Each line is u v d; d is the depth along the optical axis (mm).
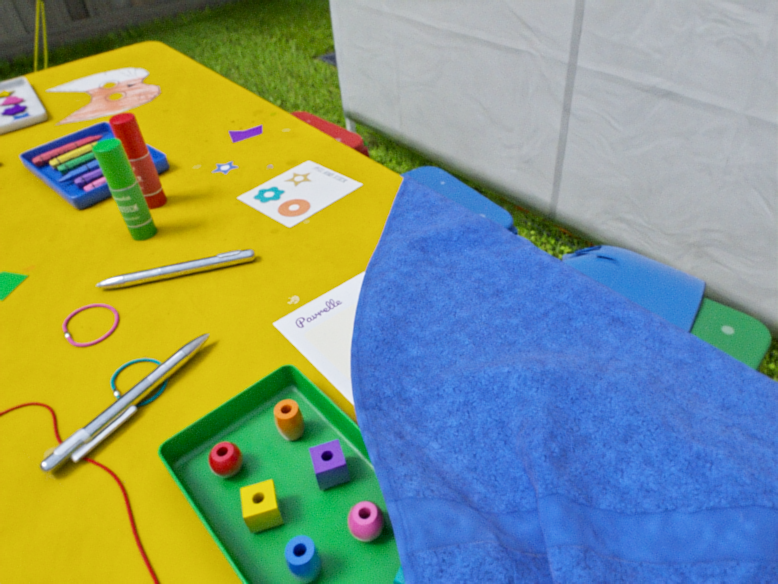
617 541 294
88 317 468
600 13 904
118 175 502
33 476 355
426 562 269
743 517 291
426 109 1368
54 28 2595
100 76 924
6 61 2522
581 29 944
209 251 527
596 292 437
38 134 765
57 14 2576
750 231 873
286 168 639
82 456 359
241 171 641
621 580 277
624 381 362
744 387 360
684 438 326
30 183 657
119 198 516
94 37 2703
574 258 791
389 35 1352
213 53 2506
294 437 355
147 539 318
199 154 681
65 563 310
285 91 2106
